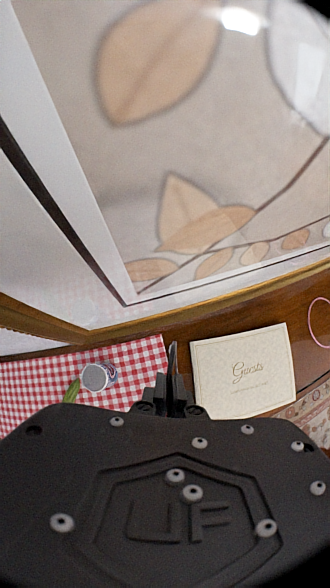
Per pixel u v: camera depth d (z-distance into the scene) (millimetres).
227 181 82
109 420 51
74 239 97
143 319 300
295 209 111
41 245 93
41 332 202
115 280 158
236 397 408
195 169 73
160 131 55
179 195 87
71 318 223
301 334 449
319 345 418
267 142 59
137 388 477
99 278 145
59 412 51
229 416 391
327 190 89
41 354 562
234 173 77
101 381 398
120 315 258
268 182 84
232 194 91
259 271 226
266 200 99
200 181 80
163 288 205
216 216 108
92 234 99
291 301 494
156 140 58
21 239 85
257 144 61
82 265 122
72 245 102
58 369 527
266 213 112
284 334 441
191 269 175
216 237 131
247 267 204
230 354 455
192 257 153
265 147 62
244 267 203
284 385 387
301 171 74
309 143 55
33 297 147
